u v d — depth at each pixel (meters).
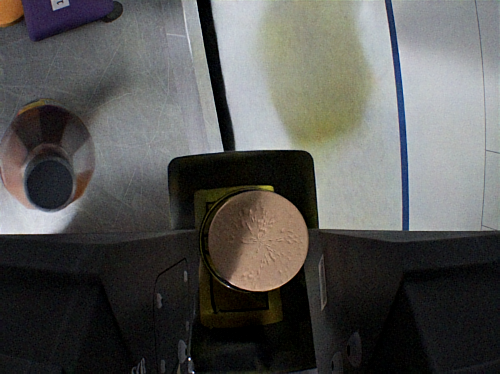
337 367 0.073
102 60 0.382
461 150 0.162
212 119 0.391
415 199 0.195
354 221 0.295
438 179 0.179
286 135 0.341
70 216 0.400
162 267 0.080
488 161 0.151
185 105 0.417
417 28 0.161
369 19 0.220
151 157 0.432
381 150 0.249
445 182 0.175
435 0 0.147
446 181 0.175
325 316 0.094
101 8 0.334
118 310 0.051
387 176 0.251
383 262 0.053
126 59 0.394
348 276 0.073
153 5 0.393
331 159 0.298
